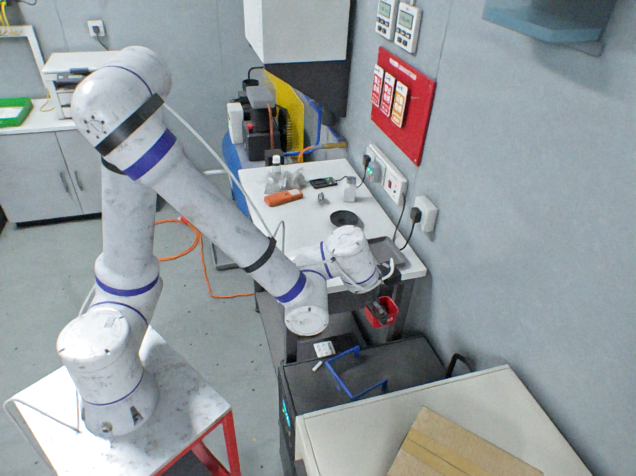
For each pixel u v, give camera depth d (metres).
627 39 0.709
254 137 2.467
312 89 1.881
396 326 1.605
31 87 2.886
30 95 2.912
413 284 1.486
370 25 1.618
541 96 0.896
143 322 1.135
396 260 1.454
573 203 0.858
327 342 1.938
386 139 1.627
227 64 3.137
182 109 3.240
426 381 1.370
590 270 0.842
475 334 1.250
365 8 1.638
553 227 0.915
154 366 1.285
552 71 0.860
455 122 1.195
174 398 1.205
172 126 3.296
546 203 0.924
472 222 1.186
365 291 1.148
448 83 1.200
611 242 0.790
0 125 2.535
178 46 2.979
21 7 2.619
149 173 0.758
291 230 1.573
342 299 1.494
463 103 1.148
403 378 1.376
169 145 0.765
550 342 0.971
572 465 0.897
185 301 2.457
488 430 0.951
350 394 1.267
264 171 1.908
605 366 0.841
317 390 1.333
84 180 2.828
